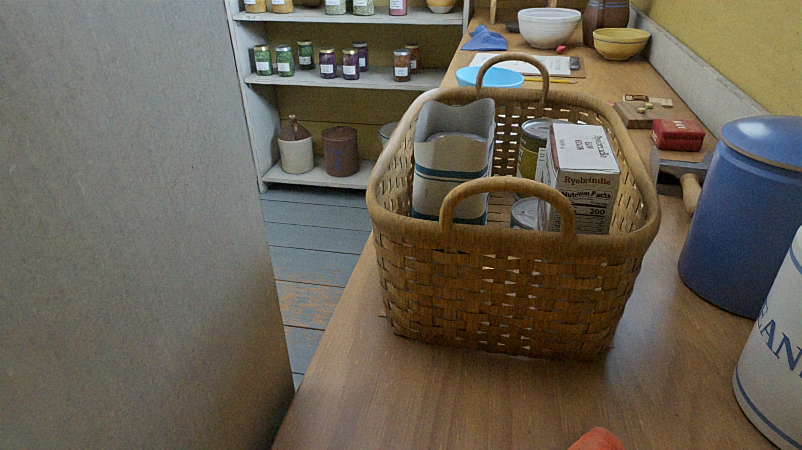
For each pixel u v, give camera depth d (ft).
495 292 1.423
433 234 1.342
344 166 8.593
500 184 1.203
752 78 2.843
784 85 2.517
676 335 1.655
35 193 0.627
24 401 0.640
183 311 0.953
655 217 1.340
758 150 1.520
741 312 1.712
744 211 1.587
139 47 0.779
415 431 1.359
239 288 1.159
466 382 1.498
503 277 1.391
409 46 7.716
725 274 1.700
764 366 1.303
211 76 0.974
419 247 1.393
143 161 0.809
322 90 8.851
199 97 0.942
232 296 1.131
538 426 1.367
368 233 7.755
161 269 0.878
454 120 1.640
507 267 1.364
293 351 5.657
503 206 2.384
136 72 0.777
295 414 1.411
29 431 0.652
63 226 0.672
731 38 3.157
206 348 1.044
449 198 1.265
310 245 7.492
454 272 1.415
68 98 0.662
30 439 0.654
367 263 2.022
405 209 2.159
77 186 0.688
